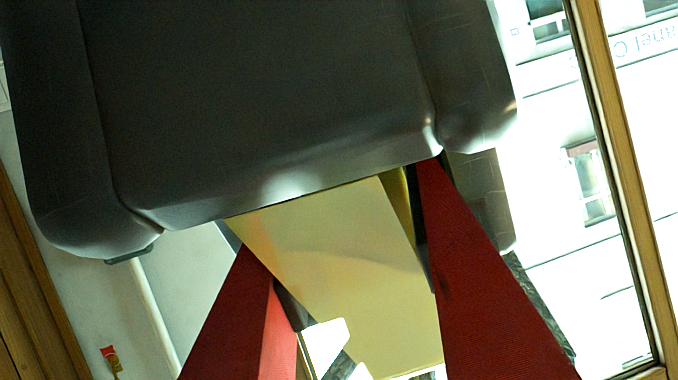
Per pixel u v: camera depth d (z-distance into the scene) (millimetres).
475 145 113
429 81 106
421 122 106
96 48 107
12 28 108
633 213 2224
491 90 106
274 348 127
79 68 107
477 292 121
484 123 108
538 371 106
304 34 107
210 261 1834
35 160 104
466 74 106
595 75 2134
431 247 133
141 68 106
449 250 131
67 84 106
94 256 111
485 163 183
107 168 104
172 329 1828
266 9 108
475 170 184
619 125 2177
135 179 103
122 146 104
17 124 105
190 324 1838
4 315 1722
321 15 107
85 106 105
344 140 105
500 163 187
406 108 105
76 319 1765
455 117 107
